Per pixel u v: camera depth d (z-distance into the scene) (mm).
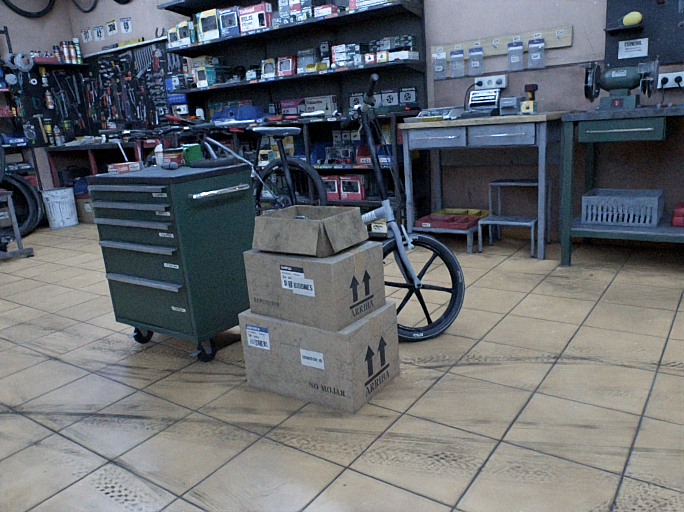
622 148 3557
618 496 1419
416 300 2971
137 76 6111
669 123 2997
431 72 4173
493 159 4037
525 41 3713
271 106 5034
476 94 3937
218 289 2345
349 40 4505
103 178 2370
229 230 2367
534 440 1678
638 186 3560
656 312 2555
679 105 3023
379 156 4067
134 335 2623
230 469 1658
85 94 6775
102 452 1799
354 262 1885
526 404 1882
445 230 3857
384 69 4364
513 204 4066
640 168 3527
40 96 6432
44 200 6087
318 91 4811
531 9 3660
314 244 1827
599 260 3410
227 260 2373
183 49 5210
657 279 2990
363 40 4432
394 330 2101
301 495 1519
